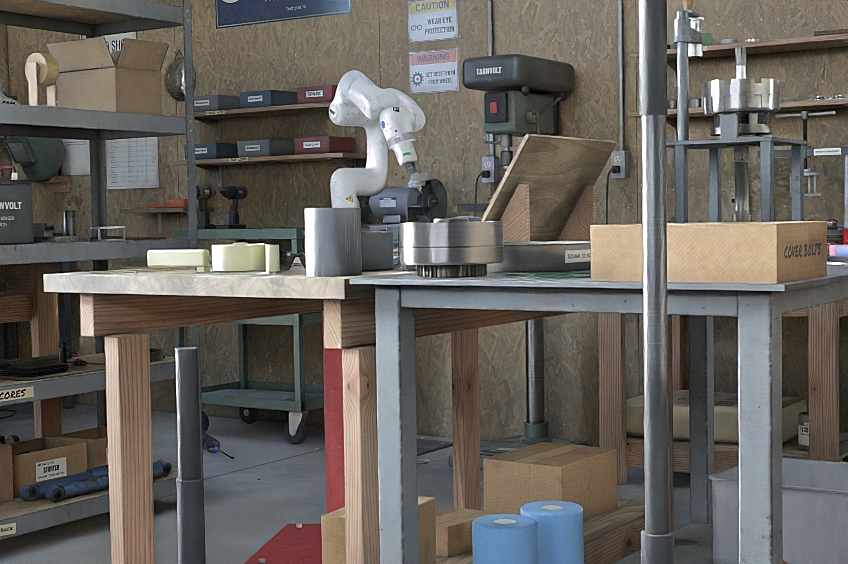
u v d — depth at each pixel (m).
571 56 5.401
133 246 4.233
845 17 4.801
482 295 2.174
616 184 5.322
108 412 2.689
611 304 2.050
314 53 6.107
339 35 6.025
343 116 3.788
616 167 5.232
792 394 4.976
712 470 3.474
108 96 4.290
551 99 5.304
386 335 2.276
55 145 6.872
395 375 2.270
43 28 4.493
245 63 6.333
